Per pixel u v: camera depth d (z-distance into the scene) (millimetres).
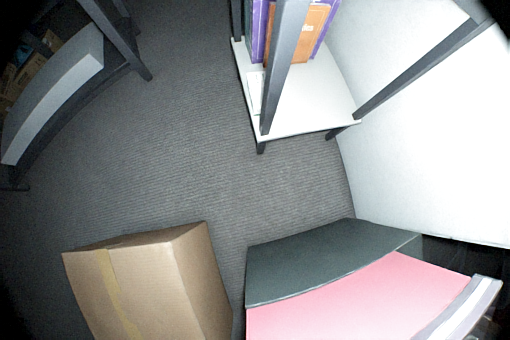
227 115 609
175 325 268
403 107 293
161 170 574
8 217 431
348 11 310
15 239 430
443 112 200
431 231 274
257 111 384
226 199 583
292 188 603
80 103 436
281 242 536
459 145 184
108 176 553
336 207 609
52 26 579
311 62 438
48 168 519
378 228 391
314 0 231
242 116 613
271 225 587
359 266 259
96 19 228
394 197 391
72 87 397
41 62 396
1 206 421
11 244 414
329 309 185
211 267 483
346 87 439
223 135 602
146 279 274
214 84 617
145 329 259
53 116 405
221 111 609
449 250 643
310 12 253
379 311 144
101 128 566
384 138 384
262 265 391
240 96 620
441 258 634
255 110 377
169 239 307
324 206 606
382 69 309
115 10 629
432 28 145
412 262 199
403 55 236
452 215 217
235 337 534
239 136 605
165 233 403
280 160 608
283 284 281
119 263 271
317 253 376
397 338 96
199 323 278
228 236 573
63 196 520
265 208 590
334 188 614
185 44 628
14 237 429
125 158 566
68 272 250
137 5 641
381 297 165
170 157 581
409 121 289
